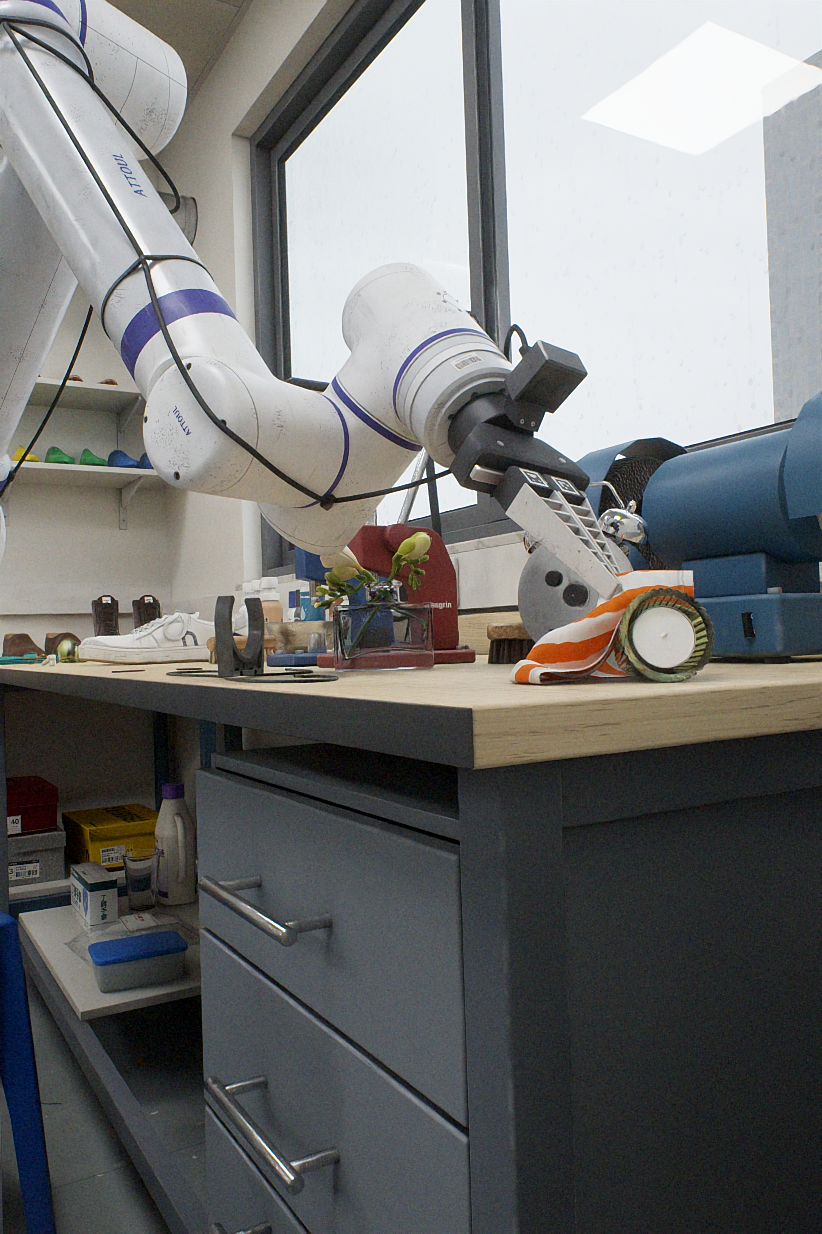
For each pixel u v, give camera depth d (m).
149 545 3.315
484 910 0.477
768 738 0.570
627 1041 0.552
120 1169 1.504
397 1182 0.565
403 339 0.761
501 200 1.800
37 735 3.110
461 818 0.494
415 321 0.764
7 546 3.081
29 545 3.115
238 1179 0.807
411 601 1.145
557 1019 0.477
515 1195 0.461
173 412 0.699
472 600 1.638
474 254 1.791
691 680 0.582
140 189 0.787
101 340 3.253
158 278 0.739
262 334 2.706
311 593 1.244
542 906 0.474
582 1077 0.535
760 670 0.688
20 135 0.811
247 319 2.727
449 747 0.443
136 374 0.745
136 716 3.274
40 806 2.658
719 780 0.548
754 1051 0.606
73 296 3.211
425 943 0.531
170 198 2.966
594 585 0.622
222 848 0.826
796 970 0.629
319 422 0.754
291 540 0.851
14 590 3.054
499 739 0.439
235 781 0.801
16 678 1.639
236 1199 0.812
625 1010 0.552
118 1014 2.140
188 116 3.053
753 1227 0.601
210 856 0.855
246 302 2.727
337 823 0.626
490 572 1.590
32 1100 1.294
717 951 0.592
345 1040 0.629
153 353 0.724
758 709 0.530
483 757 0.435
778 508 0.815
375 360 0.785
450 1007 0.510
